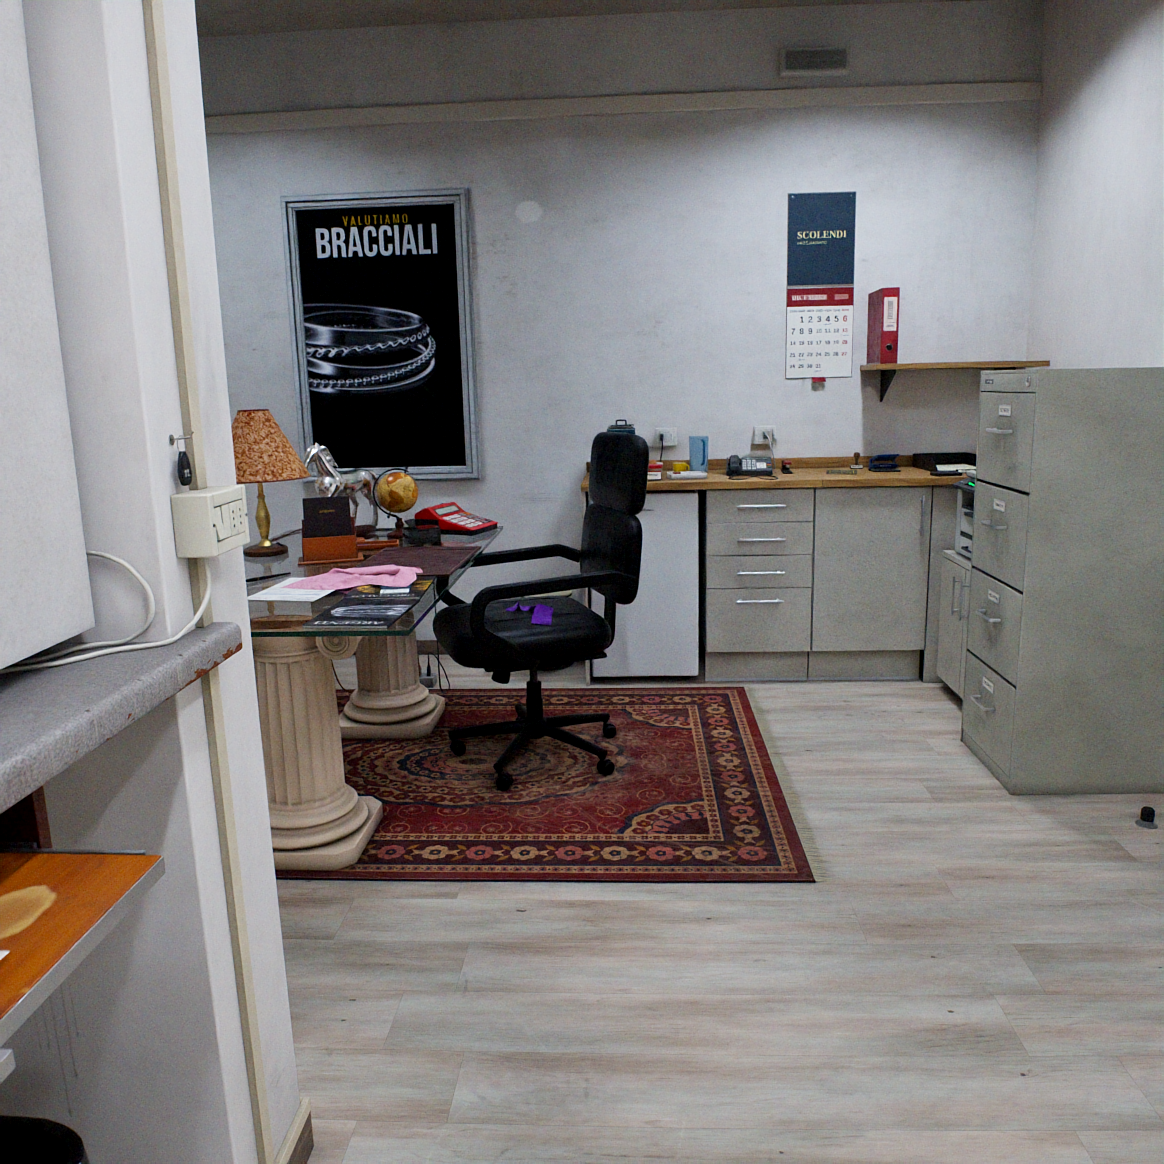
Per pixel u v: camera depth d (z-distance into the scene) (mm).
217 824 1318
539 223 4307
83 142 1079
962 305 4276
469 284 4355
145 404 1140
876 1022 1932
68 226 1099
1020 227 4195
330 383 4495
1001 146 4133
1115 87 3438
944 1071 1786
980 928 2253
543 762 3324
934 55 4075
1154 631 2843
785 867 2558
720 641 4099
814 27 4080
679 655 4130
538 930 2302
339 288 4405
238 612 1403
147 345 1145
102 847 1259
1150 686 2877
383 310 4414
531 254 4336
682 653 4127
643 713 3794
